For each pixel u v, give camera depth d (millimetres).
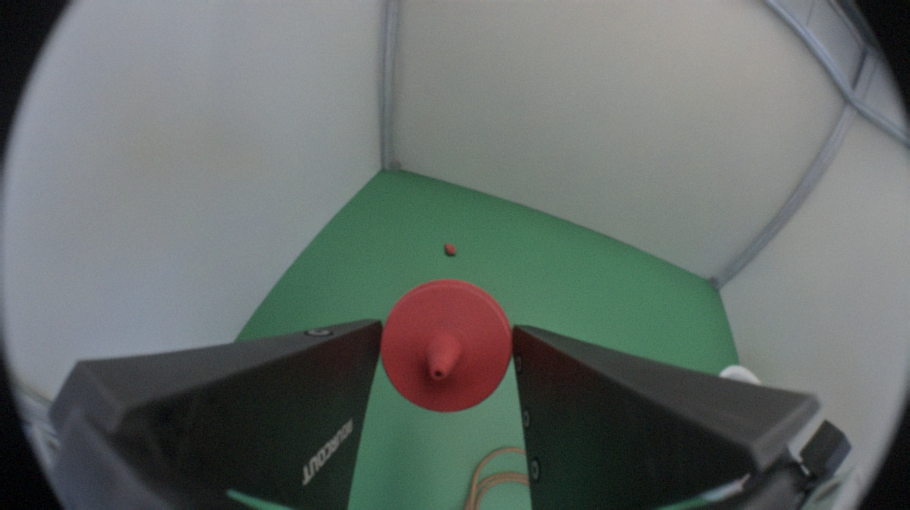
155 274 214
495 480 329
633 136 540
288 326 446
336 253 578
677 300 642
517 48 488
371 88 587
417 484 316
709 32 285
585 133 583
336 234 615
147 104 136
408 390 83
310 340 53
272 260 472
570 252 695
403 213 696
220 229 322
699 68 355
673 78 402
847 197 191
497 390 437
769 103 302
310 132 456
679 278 707
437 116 672
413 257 605
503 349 86
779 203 436
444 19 474
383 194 737
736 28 239
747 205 502
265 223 424
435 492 311
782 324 390
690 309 626
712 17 256
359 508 273
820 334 249
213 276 328
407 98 652
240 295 401
